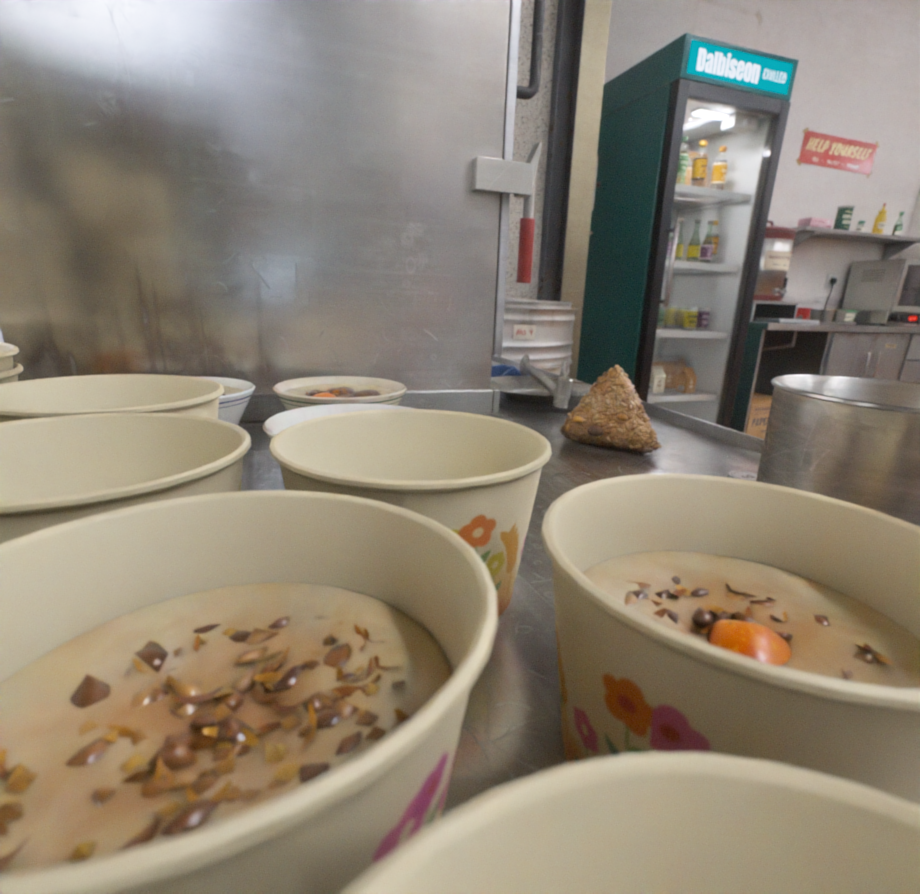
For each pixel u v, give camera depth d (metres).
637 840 0.077
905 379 3.327
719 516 0.207
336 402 0.452
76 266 0.485
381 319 0.591
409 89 0.536
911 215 3.673
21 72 0.440
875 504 0.264
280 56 0.492
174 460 0.266
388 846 0.092
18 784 0.103
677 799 0.076
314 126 0.517
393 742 0.078
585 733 0.145
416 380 0.625
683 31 2.755
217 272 0.524
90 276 0.490
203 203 0.504
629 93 2.448
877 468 0.261
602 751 0.139
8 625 0.129
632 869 0.078
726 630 0.160
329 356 0.583
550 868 0.074
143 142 0.476
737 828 0.077
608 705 0.131
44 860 0.091
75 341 0.500
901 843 0.071
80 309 0.495
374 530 0.167
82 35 0.445
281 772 0.108
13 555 0.130
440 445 0.301
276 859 0.073
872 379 0.352
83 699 0.123
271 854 0.072
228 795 0.102
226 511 0.167
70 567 0.142
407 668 0.139
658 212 2.316
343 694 0.130
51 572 0.138
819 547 0.190
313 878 0.079
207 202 0.504
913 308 3.403
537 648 0.224
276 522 0.172
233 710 0.126
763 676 0.098
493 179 0.573
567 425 0.537
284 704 0.129
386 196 0.557
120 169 0.476
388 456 0.298
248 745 0.117
